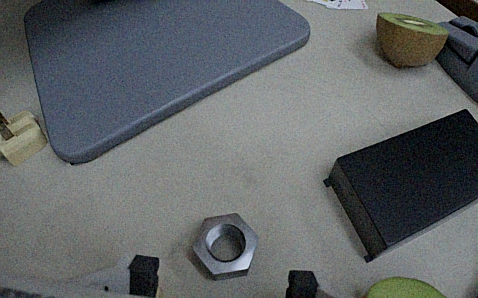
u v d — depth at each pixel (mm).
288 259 187
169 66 245
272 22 273
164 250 189
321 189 211
